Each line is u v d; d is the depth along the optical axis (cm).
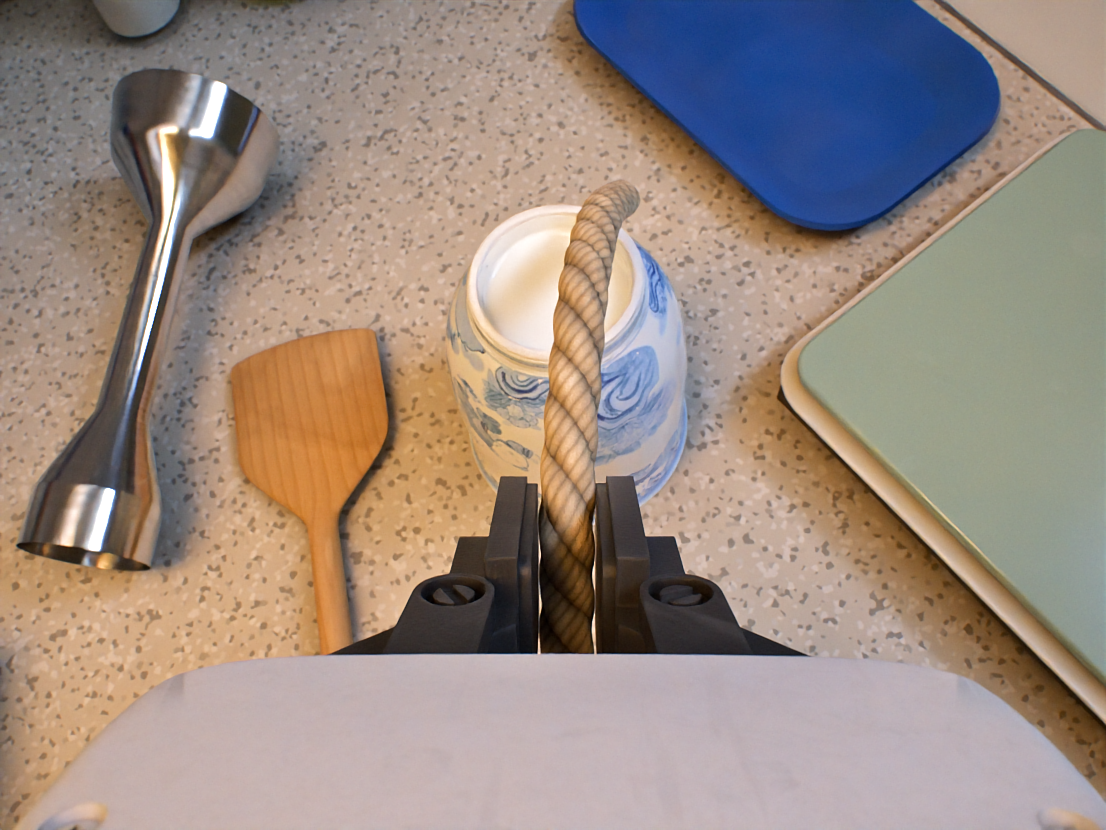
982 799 7.8
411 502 33.6
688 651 11.9
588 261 19.0
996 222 32.0
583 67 40.2
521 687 9.6
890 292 31.5
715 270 35.9
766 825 7.3
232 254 38.4
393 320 36.5
